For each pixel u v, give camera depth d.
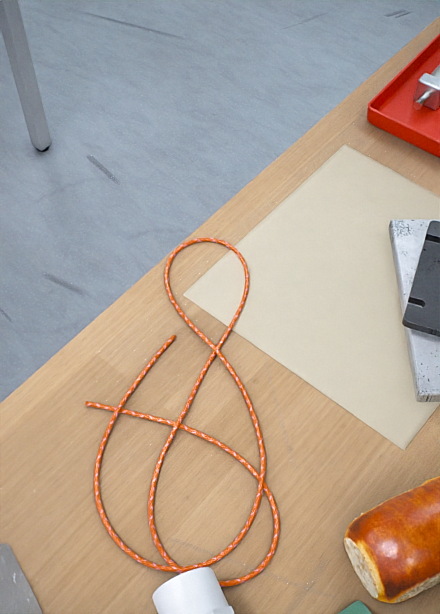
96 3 2.450
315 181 0.830
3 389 1.650
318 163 0.846
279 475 0.640
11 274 1.827
